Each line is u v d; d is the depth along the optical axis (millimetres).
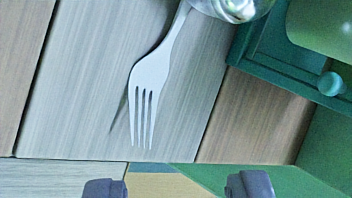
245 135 443
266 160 477
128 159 364
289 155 500
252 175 152
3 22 272
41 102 303
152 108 353
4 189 1359
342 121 480
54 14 292
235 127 430
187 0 328
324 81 317
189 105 386
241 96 421
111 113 340
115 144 352
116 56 327
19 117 297
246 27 385
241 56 386
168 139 383
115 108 341
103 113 336
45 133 312
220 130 419
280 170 600
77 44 306
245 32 385
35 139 309
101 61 321
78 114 324
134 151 365
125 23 323
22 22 279
